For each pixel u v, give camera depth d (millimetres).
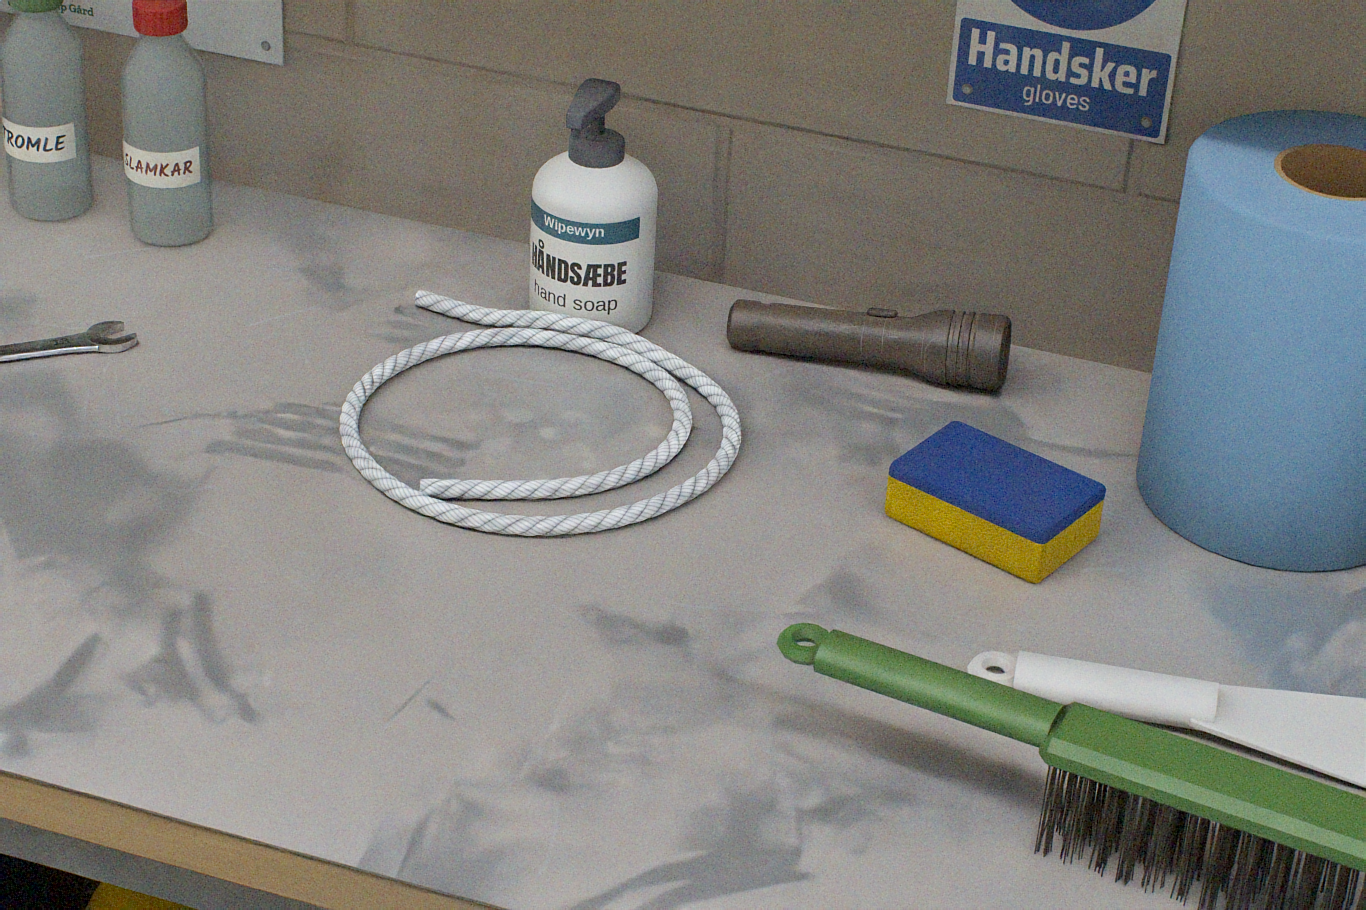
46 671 1313
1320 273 1344
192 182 1662
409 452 1496
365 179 1752
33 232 1691
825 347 1585
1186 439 1435
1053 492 1429
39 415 1510
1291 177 1426
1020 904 1205
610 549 1426
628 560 1418
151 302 1624
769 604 1391
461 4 1663
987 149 1596
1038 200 1601
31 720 1280
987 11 1548
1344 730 1312
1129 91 1544
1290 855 1177
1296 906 1213
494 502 1458
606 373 1579
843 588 1406
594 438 1518
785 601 1394
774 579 1410
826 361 1604
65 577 1380
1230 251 1368
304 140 1752
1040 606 1401
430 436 1511
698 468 1497
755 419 1544
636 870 1212
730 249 1688
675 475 1490
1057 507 1417
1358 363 1369
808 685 1334
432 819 1234
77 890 2191
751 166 1654
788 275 1684
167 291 1636
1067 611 1398
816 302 1687
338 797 1244
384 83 1710
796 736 1299
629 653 1349
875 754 1290
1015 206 1608
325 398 1540
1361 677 1362
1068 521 1414
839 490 1485
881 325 1577
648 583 1401
